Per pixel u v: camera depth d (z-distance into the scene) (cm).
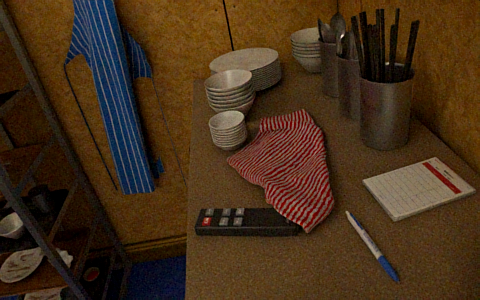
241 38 112.0
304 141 68.3
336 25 83.4
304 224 48.8
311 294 41.5
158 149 130.7
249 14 108.2
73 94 115.0
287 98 89.3
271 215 52.0
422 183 53.0
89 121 121.9
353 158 63.2
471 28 50.5
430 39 62.5
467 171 54.1
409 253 43.5
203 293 44.5
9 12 99.6
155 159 132.9
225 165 68.9
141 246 154.6
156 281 149.8
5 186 84.4
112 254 150.0
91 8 94.7
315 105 83.4
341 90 73.7
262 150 67.4
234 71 84.3
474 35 50.2
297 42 94.9
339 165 62.3
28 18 101.2
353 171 60.1
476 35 49.8
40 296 134.6
